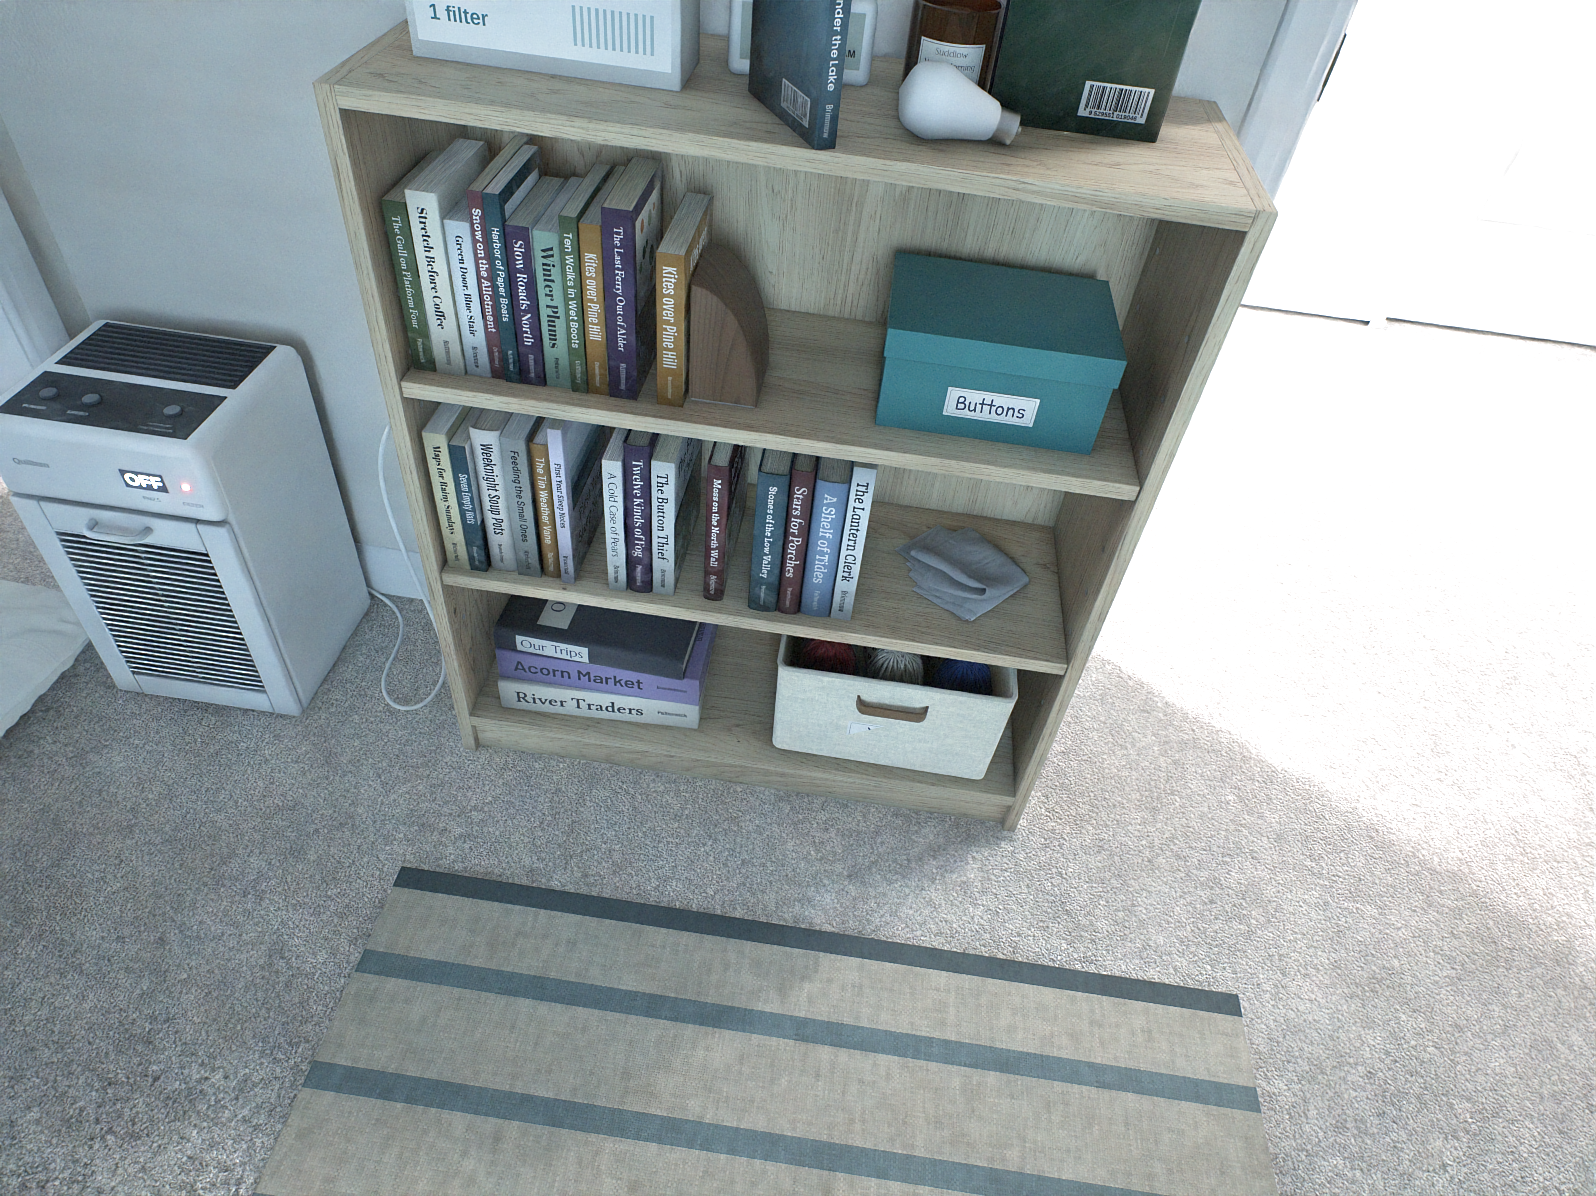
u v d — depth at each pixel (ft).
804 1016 3.885
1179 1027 3.986
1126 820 4.698
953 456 3.276
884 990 3.988
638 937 4.055
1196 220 2.640
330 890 4.100
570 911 4.107
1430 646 5.753
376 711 4.765
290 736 4.620
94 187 3.973
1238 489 6.701
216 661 4.451
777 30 2.659
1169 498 6.558
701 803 4.558
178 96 3.687
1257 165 3.370
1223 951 4.259
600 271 3.047
